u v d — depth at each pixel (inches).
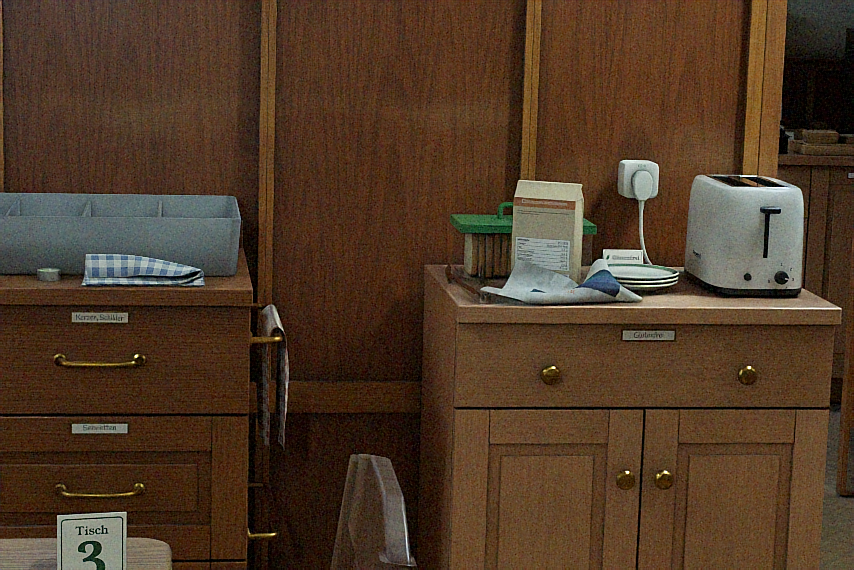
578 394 128.88
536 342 127.92
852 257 204.74
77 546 65.94
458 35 141.66
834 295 249.50
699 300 130.82
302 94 140.97
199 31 139.29
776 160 145.60
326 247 143.07
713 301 130.58
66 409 123.77
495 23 141.85
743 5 143.94
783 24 143.91
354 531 75.08
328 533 146.77
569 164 144.31
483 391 128.03
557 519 130.29
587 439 129.48
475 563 129.96
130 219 125.88
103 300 122.10
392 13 140.80
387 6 140.67
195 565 126.55
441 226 143.89
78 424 123.96
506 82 142.69
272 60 139.67
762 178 138.47
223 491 125.95
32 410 123.50
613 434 129.65
